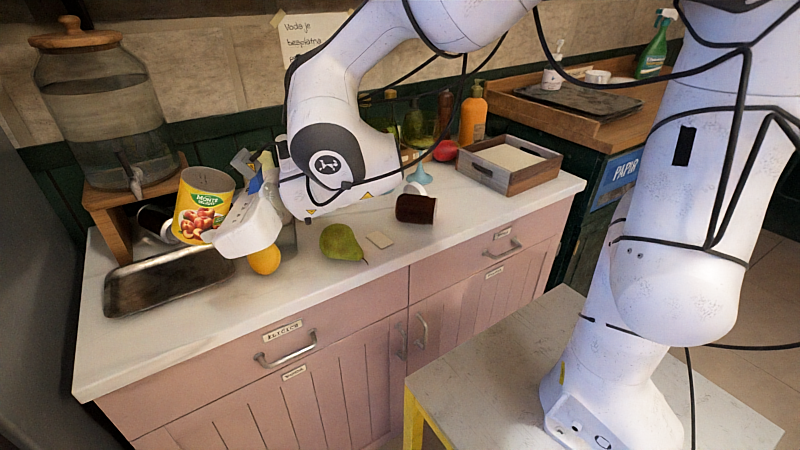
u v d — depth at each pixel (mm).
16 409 461
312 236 831
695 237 341
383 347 943
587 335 510
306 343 768
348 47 456
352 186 477
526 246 1080
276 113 979
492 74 1322
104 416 693
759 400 1435
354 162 455
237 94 916
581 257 1291
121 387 561
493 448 569
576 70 1537
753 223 337
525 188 989
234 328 622
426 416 641
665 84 1533
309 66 473
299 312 713
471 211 913
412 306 912
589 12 1452
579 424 555
